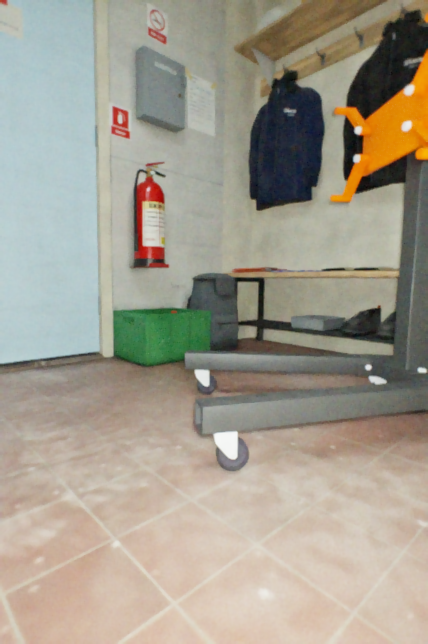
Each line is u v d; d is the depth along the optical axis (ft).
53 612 1.426
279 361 4.064
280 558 1.722
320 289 7.148
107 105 5.822
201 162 7.196
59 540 1.821
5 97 4.946
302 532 1.903
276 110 7.157
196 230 7.260
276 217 7.815
